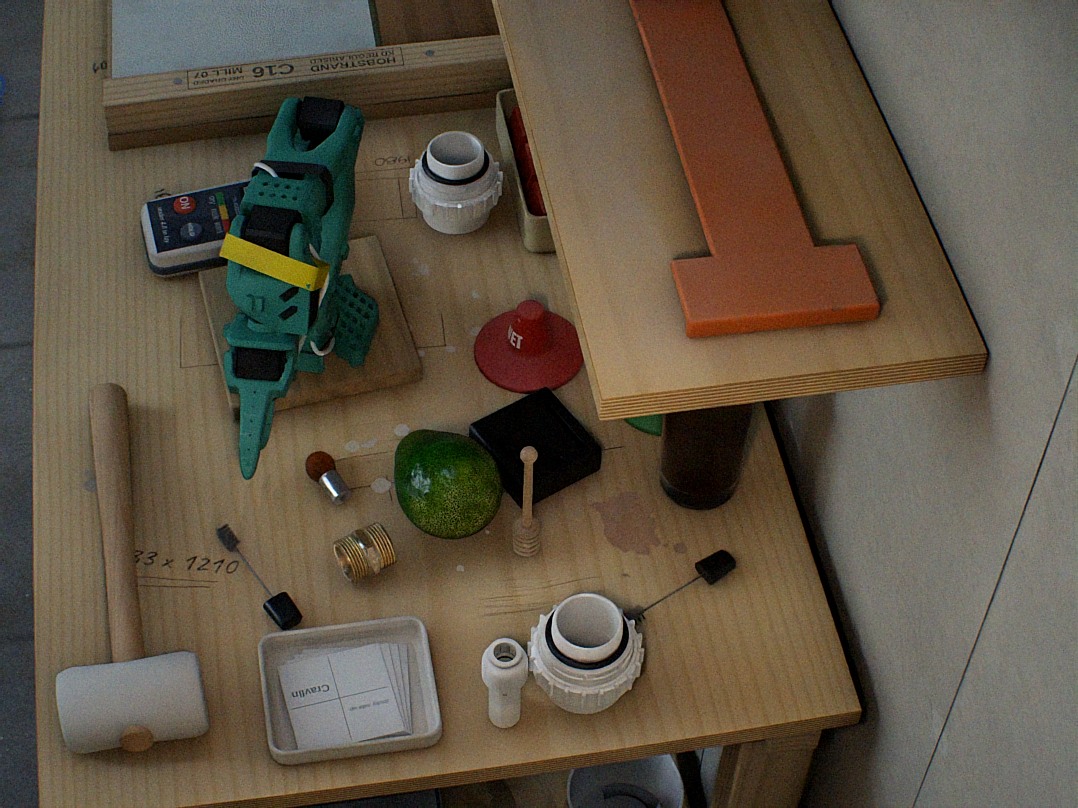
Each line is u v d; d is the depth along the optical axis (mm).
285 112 1346
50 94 1696
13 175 2784
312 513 1389
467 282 1549
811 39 1184
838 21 1204
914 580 1192
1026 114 918
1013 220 955
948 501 1110
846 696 1298
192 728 1229
